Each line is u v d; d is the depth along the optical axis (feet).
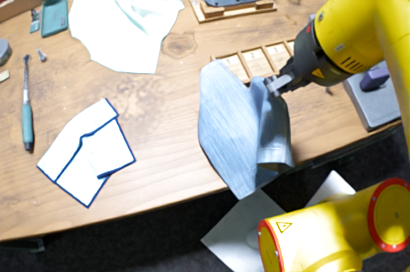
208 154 1.894
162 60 2.285
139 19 2.331
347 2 0.669
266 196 4.646
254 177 1.926
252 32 2.405
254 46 2.255
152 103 2.146
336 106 2.157
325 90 2.202
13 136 2.038
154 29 2.321
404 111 0.565
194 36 2.378
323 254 1.030
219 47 2.338
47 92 2.182
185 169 1.969
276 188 4.735
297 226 1.197
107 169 1.919
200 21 2.390
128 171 1.958
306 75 0.991
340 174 4.813
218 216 4.567
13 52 2.350
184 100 2.157
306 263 1.042
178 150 2.017
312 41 0.880
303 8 2.547
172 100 2.156
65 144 1.999
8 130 2.056
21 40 2.402
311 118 2.116
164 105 2.141
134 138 2.046
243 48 2.245
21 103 2.146
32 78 2.235
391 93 2.206
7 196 1.857
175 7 2.480
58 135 2.026
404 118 0.573
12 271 4.045
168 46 2.331
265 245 1.331
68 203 1.864
